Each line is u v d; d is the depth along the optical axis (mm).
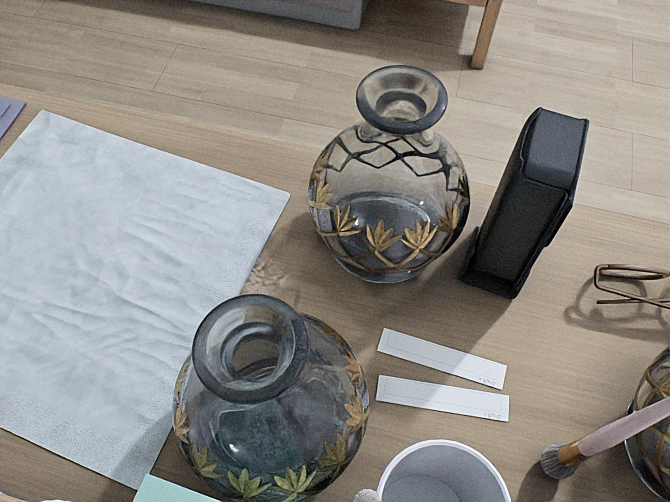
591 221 525
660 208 1439
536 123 392
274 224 519
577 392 451
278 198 533
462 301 487
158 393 447
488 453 429
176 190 537
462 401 446
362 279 496
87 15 1761
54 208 527
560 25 1752
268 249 509
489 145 1529
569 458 378
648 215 1429
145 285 490
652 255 509
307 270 500
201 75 1642
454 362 460
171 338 469
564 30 1741
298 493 347
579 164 374
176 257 503
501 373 456
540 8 1787
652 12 1786
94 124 575
